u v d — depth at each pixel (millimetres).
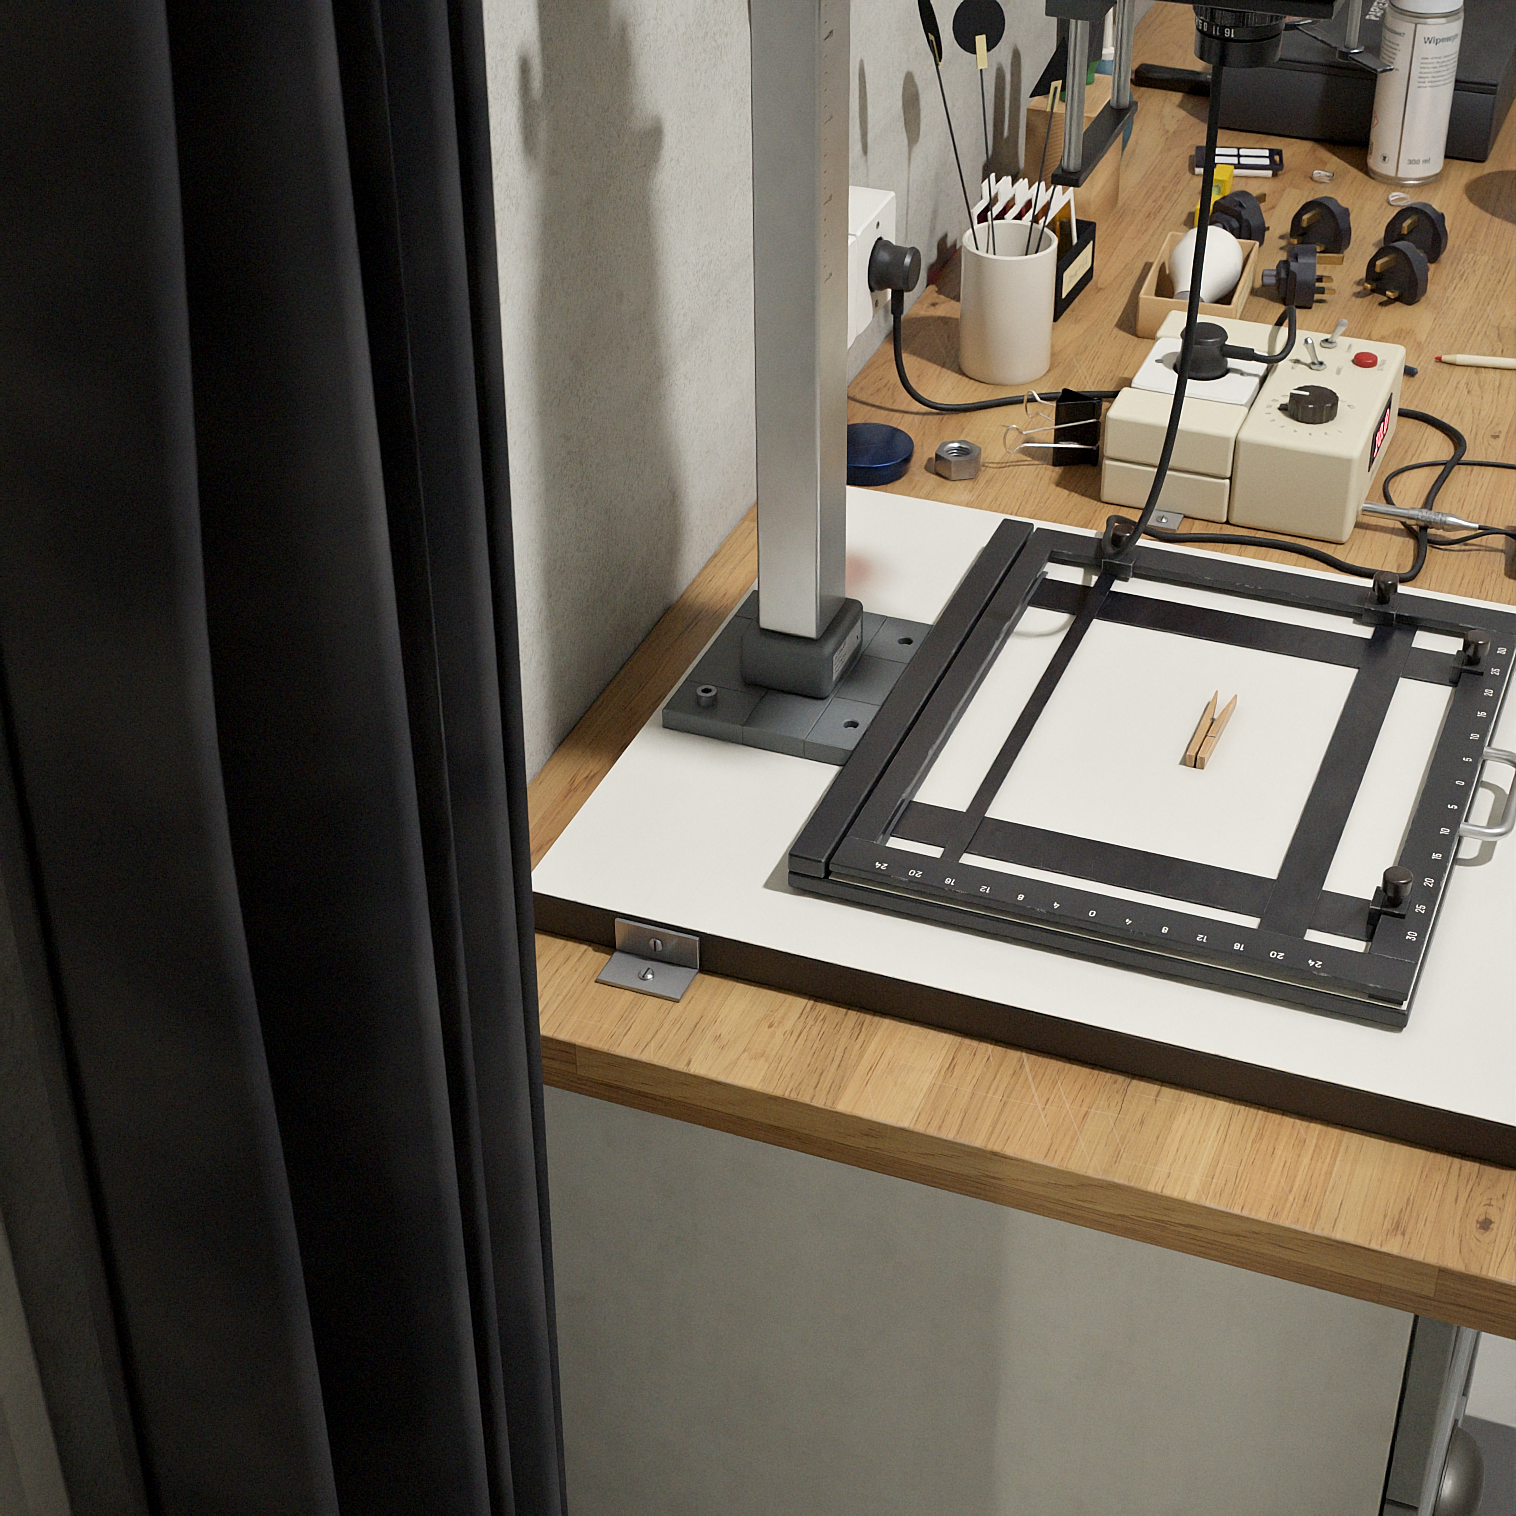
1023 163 2431
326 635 959
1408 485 1933
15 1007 1166
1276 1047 1392
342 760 990
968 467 1943
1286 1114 1391
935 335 2143
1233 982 1422
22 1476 1220
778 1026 1453
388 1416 1186
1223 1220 1339
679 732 1636
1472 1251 1309
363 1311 1149
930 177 2174
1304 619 1705
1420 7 2285
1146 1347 1422
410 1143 1098
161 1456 1102
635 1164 1495
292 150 859
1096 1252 1398
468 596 1052
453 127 947
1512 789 1532
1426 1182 1349
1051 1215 1382
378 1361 1166
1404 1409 1379
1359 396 1892
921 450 1986
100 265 792
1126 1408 1453
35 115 772
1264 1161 1362
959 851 1503
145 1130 984
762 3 1411
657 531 1766
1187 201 2354
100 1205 1035
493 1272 1259
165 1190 999
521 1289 1269
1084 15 1313
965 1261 1438
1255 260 2192
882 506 1861
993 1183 1385
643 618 1775
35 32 759
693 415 1785
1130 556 1745
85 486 832
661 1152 1481
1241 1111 1393
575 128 1520
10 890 990
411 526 977
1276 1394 1405
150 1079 967
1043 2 2384
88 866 920
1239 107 2469
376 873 1021
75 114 769
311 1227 1122
